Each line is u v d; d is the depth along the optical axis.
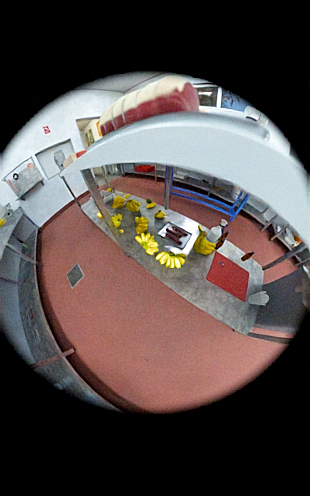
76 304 0.667
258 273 0.519
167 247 0.771
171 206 1.421
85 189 1.992
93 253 1.008
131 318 0.625
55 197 1.433
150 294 0.741
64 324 0.517
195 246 0.670
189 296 0.540
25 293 0.466
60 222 1.507
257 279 0.492
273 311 0.216
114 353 0.423
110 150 0.084
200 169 0.051
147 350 0.453
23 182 0.598
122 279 0.828
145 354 0.430
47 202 1.316
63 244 1.130
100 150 0.091
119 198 1.062
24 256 0.585
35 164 0.619
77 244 1.106
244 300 0.426
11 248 0.391
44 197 1.194
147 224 0.935
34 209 1.097
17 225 0.825
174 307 0.660
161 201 1.519
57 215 1.700
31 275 0.620
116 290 0.769
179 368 0.319
